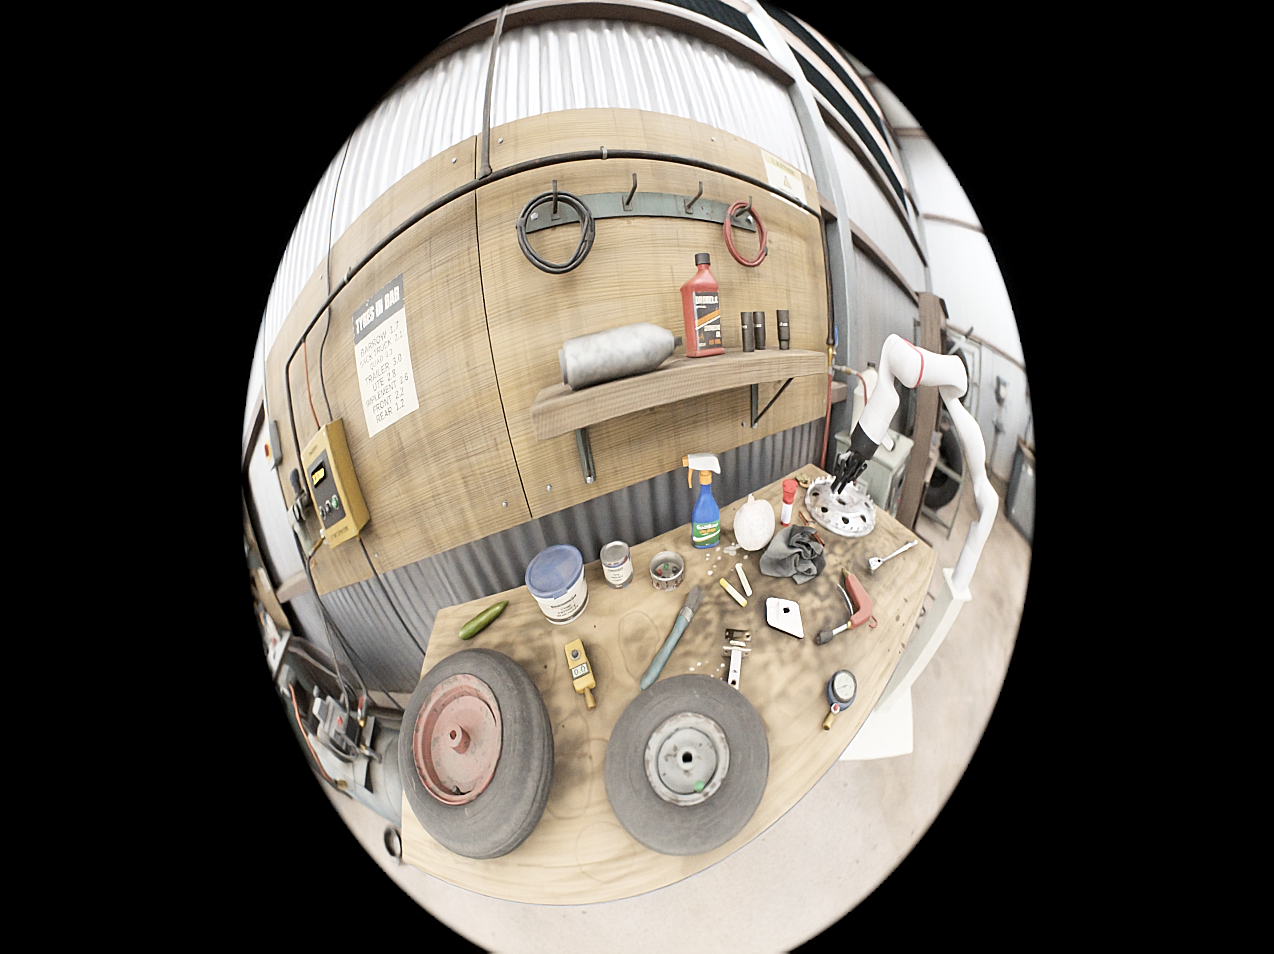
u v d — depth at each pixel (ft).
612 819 0.750
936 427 3.122
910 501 3.098
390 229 0.793
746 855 1.366
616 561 1.974
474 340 1.475
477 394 1.609
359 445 1.239
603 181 1.352
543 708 1.127
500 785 0.665
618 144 1.238
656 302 1.832
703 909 0.830
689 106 1.400
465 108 0.694
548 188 1.251
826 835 1.035
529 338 1.624
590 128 1.111
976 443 0.636
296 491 0.695
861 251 2.775
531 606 2.009
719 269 1.877
